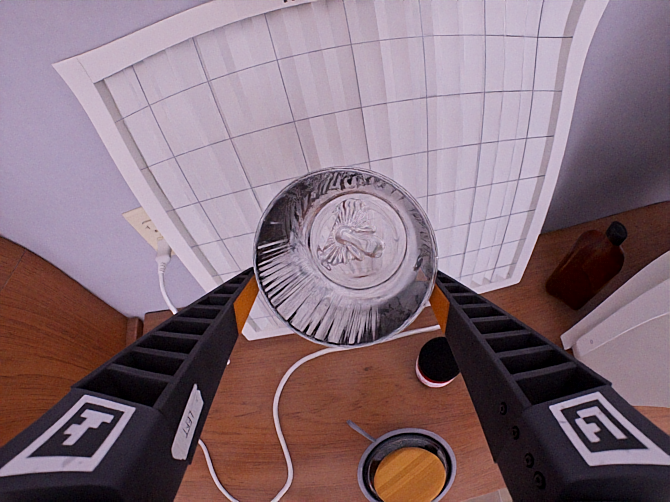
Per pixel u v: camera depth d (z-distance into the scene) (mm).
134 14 184
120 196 345
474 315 122
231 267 422
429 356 426
